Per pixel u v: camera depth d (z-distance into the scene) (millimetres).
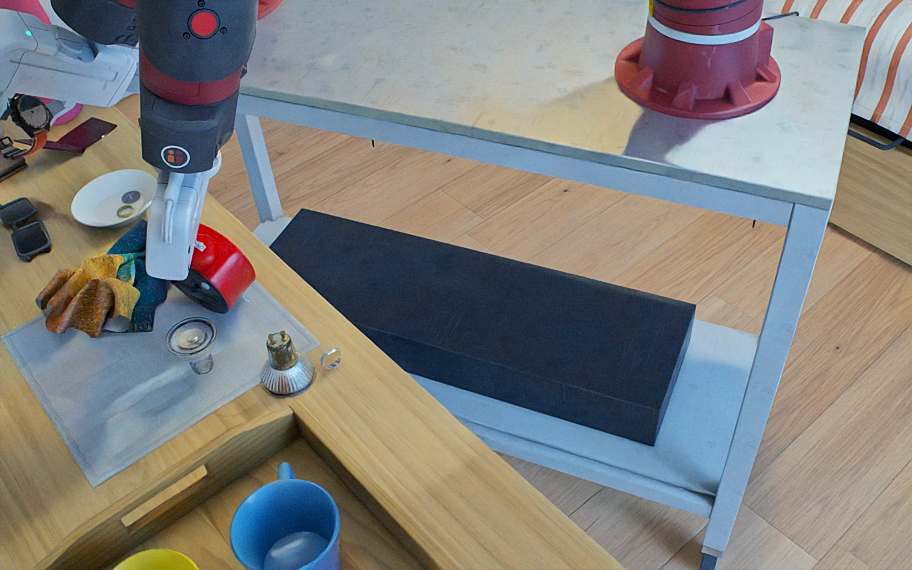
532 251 2166
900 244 1981
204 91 687
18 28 846
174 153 696
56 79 923
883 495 1609
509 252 2170
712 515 1406
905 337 1876
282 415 760
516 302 1599
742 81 1057
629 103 1081
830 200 928
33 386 868
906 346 1858
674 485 1430
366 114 1130
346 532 717
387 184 2403
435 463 769
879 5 1780
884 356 1844
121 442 810
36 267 1002
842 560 1525
